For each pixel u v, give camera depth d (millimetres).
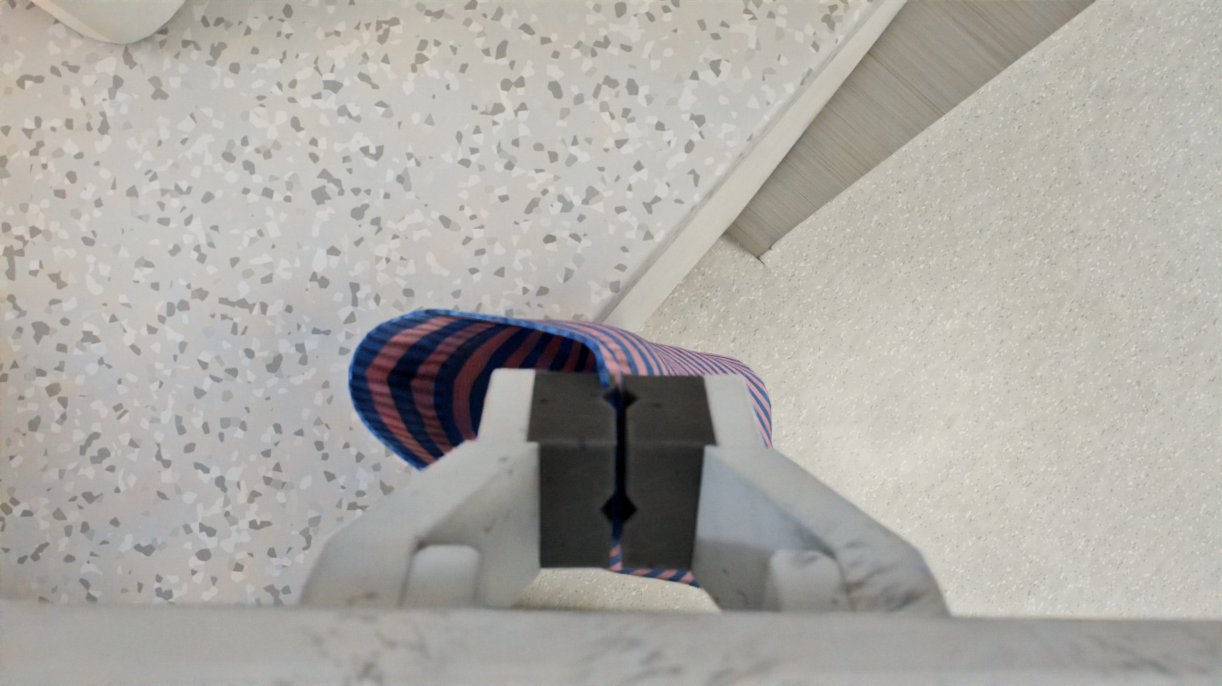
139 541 186
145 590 186
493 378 99
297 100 185
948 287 1081
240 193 185
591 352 185
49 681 50
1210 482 1080
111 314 186
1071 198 1079
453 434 145
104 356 186
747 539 86
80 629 54
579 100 184
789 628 57
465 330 140
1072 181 1079
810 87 220
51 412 186
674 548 97
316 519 186
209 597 186
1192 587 1081
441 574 70
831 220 1082
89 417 186
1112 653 56
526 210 185
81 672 51
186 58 185
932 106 431
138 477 186
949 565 1083
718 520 90
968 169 1080
